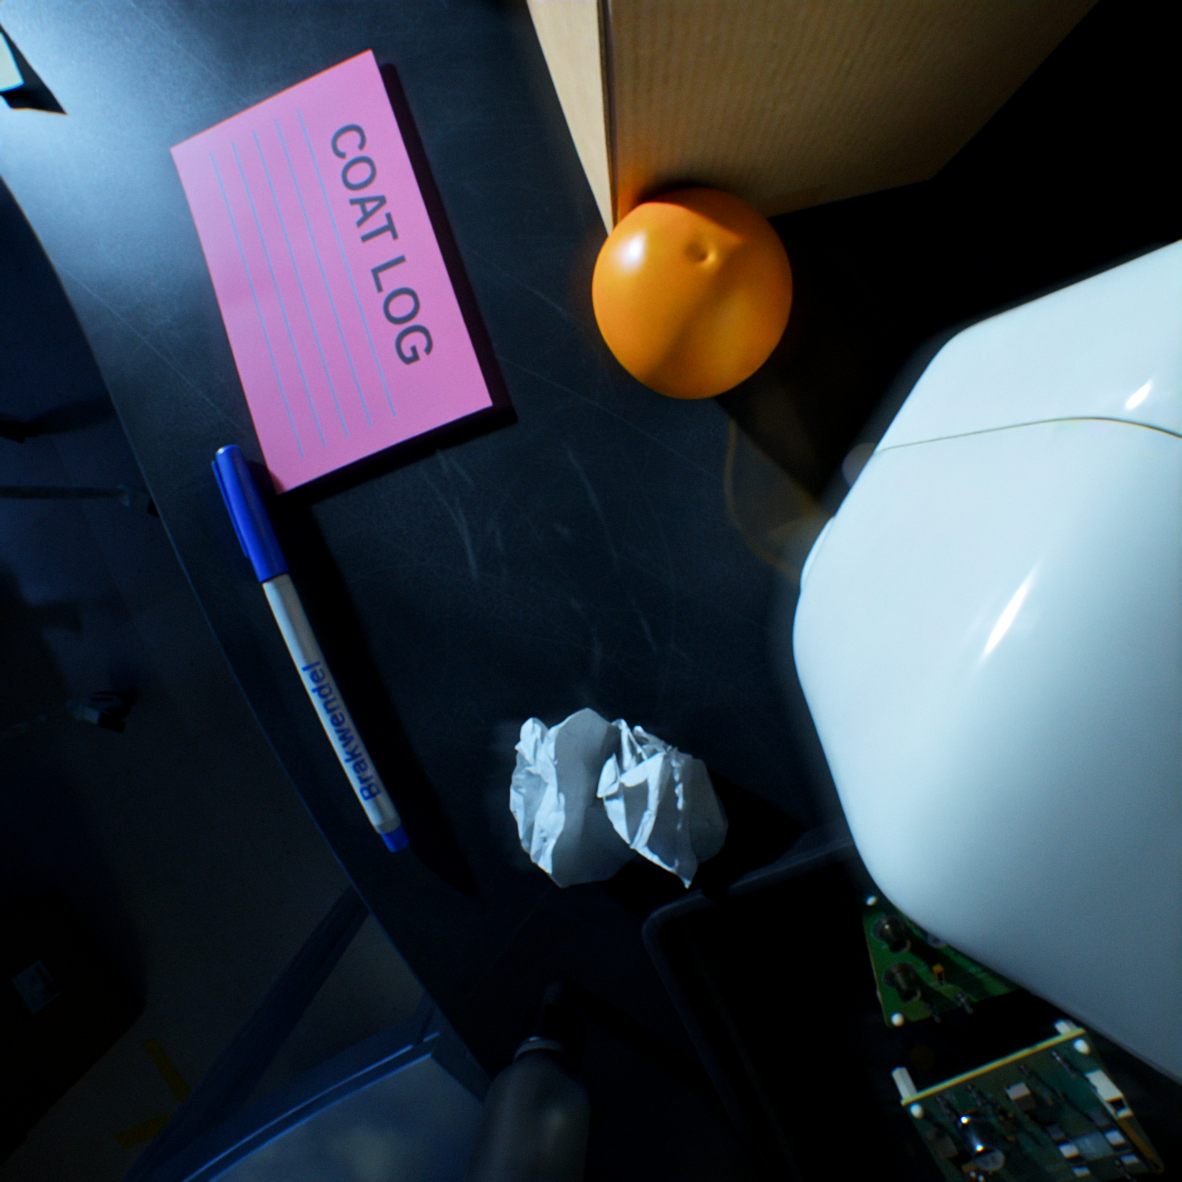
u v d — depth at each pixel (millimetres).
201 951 1287
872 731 65
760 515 174
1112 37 147
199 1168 349
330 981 1267
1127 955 52
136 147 169
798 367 167
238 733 1186
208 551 187
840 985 191
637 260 120
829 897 186
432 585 183
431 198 167
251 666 192
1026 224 155
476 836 194
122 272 176
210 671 1171
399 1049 319
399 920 202
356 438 176
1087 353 56
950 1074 194
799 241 162
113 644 1182
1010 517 56
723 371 132
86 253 175
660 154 112
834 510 172
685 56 83
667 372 133
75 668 1199
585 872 174
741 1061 196
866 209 159
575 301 169
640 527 177
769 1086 200
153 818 1239
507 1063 209
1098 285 62
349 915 731
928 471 80
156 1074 1359
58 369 1103
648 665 182
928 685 57
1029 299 159
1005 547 55
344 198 166
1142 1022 55
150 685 1188
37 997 1174
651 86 89
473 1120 301
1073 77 149
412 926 202
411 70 161
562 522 178
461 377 172
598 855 172
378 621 186
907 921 170
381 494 180
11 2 166
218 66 164
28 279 1080
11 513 1158
